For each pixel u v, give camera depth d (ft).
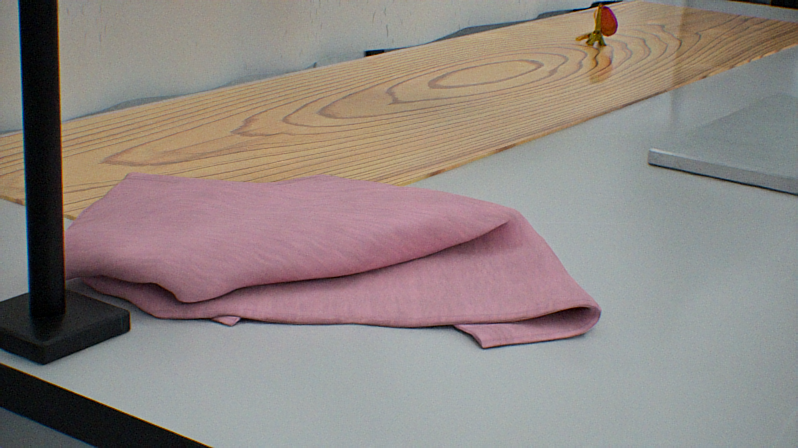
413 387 2.162
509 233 2.752
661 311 2.547
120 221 2.543
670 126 4.010
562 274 2.532
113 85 3.849
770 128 3.859
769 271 2.803
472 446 1.979
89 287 2.501
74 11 3.624
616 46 5.203
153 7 3.919
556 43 5.194
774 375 2.290
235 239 2.433
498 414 2.085
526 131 3.808
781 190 3.382
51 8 2.098
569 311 2.470
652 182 3.408
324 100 4.038
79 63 3.682
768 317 2.549
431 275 2.590
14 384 2.158
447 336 2.371
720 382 2.249
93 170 3.195
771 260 2.872
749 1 18.102
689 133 3.746
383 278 2.586
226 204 2.625
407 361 2.258
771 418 2.128
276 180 3.202
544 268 2.565
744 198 3.315
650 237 2.976
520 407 2.113
